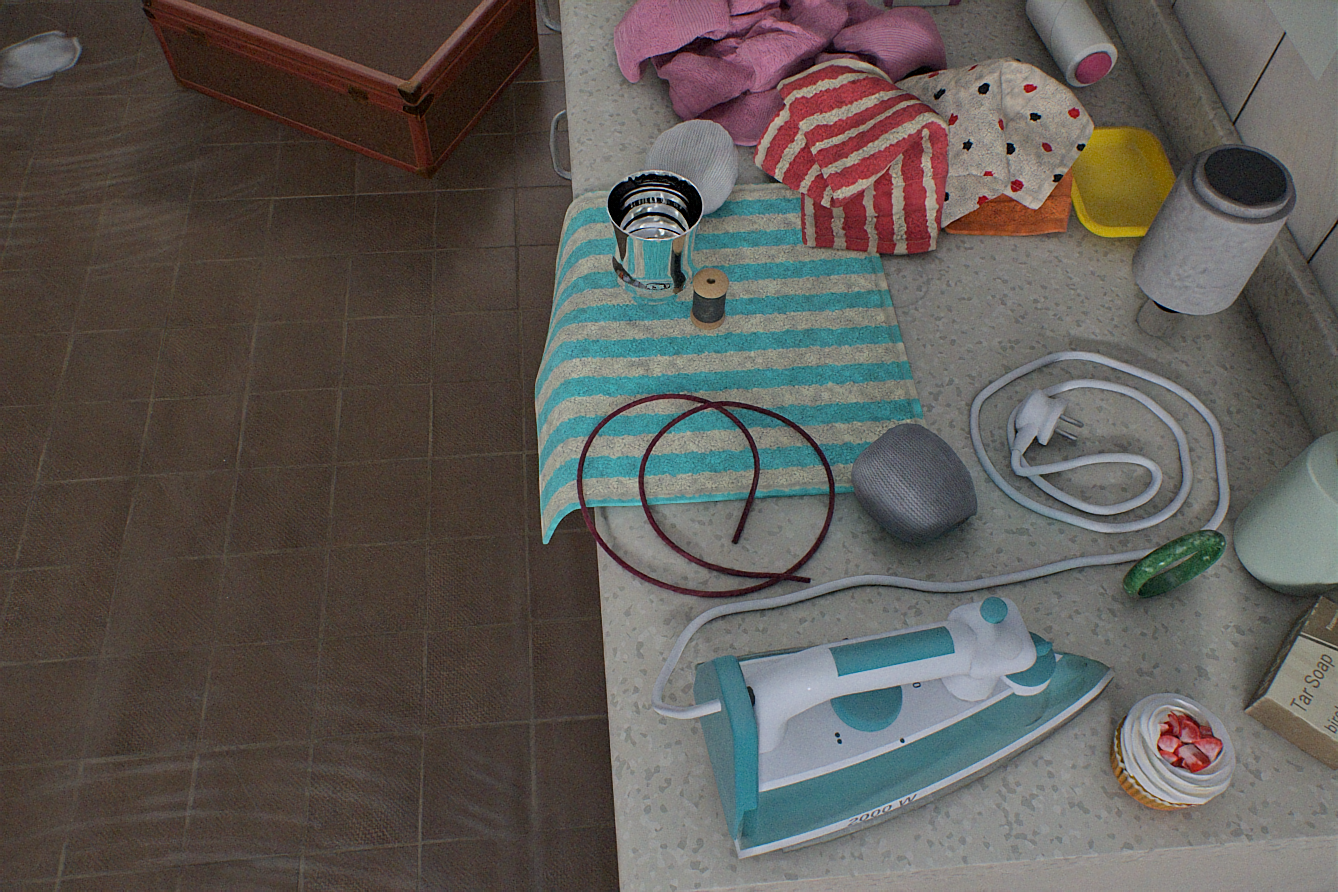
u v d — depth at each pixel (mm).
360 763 1600
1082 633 775
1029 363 894
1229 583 799
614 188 870
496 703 1653
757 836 686
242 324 2025
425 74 2080
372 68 2087
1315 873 820
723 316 908
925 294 938
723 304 890
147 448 1876
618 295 923
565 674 1679
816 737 653
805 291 932
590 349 890
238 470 1859
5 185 2191
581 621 1726
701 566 795
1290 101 901
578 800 1579
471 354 2000
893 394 877
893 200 960
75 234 2128
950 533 815
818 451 841
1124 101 1075
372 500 1833
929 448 784
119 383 1946
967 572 798
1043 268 957
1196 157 817
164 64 2395
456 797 1577
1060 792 715
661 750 722
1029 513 826
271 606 1727
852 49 1030
